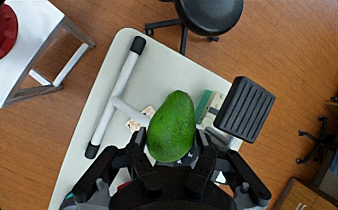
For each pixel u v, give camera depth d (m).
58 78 0.963
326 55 1.613
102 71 0.463
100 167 0.128
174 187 0.115
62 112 1.129
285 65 1.493
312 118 1.715
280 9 1.377
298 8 1.422
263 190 0.110
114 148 0.152
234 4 0.762
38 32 0.498
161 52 0.491
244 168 0.134
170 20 1.079
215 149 0.158
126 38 0.462
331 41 1.603
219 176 0.298
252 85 0.262
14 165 1.103
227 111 0.261
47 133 1.128
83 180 0.113
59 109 1.120
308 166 1.857
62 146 1.169
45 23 0.498
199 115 0.508
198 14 0.734
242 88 0.259
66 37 1.049
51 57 1.049
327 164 1.867
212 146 0.160
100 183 0.114
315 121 1.737
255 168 1.633
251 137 0.281
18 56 0.495
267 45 1.408
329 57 1.630
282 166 1.730
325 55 1.608
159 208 0.071
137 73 0.487
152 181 0.108
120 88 0.455
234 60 1.359
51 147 1.151
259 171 1.655
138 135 0.177
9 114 1.040
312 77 1.608
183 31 1.111
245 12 1.306
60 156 1.178
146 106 0.511
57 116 1.125
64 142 1.167
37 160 1.141
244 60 1.381
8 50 0.475
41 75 0.950
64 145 1.171
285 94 1.553
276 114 1.569
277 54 1.450
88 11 1.050
